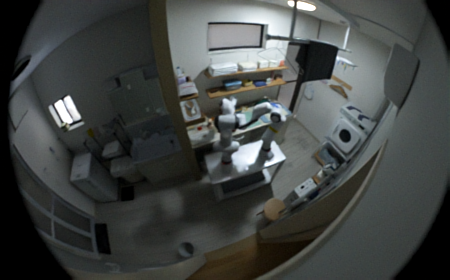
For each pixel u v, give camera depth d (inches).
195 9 46.15
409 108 5.50
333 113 91.48
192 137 70.31
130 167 64.57
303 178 86.80
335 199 16.26
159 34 30.12
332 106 90.96
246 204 74.61
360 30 44.57
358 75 63.41
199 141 68.62
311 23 72.29
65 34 14.73
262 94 95.47
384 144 8.19
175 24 47.00
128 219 56.48
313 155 101.90
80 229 26.98
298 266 3.21
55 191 20.37
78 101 40.14
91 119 49.53
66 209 24.53
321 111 102.57
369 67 53.77
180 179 85.20
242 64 68.37
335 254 2.35
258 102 92.09
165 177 77.28
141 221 58.18
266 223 64.91
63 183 30.30
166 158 67.59
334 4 24.19
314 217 21.22
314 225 21.20
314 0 23.08
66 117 40.98
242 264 46.04
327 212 17.87
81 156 48.80
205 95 76.71
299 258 3.53
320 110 103.34
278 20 63.93
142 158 65.56
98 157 58.88
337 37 67.59
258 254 50.47
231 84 69.78
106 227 45.70
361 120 57.30
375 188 4.36
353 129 60.87
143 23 40.13
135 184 76.85
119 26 35.15
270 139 54.75
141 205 66.39
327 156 89.76
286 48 78.21
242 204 74.61
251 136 91.95
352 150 64.23
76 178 38.13
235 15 54.68
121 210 59.56
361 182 11.85
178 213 67.25
